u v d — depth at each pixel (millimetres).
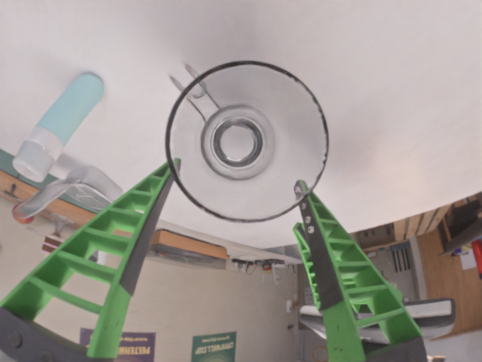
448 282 1414
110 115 225
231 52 156
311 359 2230
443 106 155
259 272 1746
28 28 86
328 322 58
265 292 1712
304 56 152
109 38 130
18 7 59
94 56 144
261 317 1549
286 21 124
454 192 346
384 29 108
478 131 162
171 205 501
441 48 97
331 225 88
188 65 90
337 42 133
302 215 101
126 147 289
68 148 287
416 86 148
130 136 265
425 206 435
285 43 143
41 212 568
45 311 492
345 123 221
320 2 103
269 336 1530
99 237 56
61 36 112
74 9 92
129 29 126
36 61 126
